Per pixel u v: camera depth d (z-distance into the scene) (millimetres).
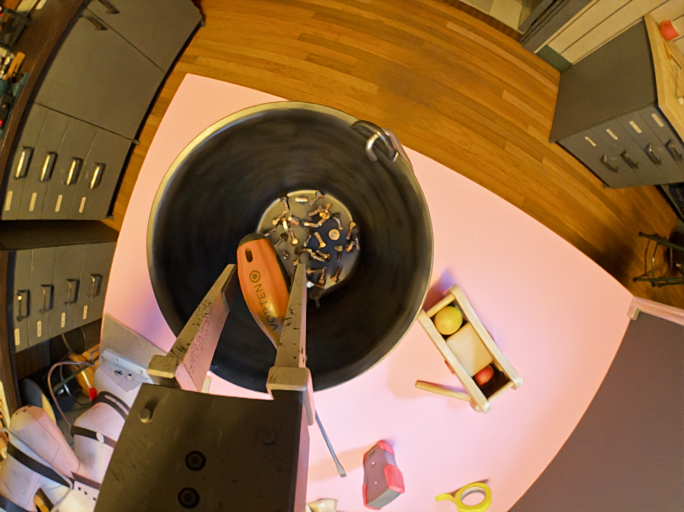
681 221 1259
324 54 1271
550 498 521
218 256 427
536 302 563
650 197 1310
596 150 1040
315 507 623
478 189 540
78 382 1486
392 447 600
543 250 551
